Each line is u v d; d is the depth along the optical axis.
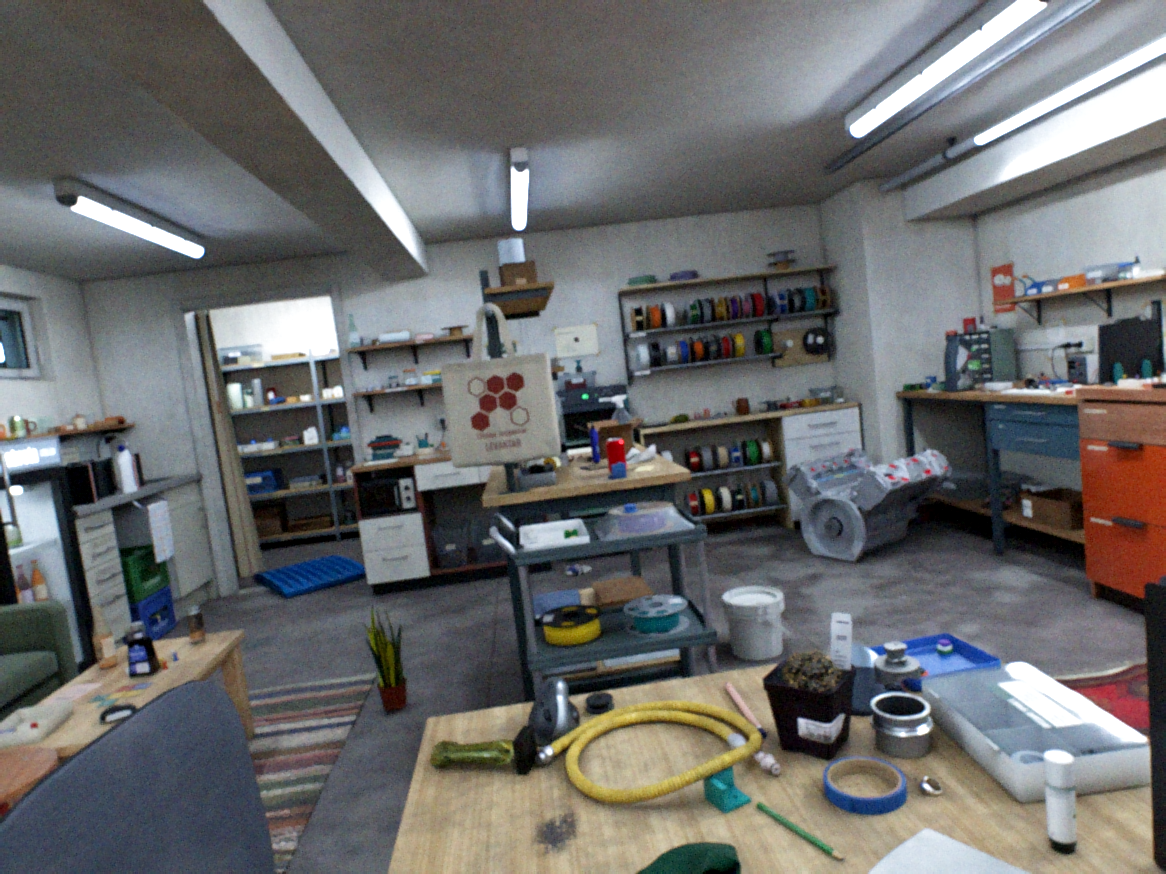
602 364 5.316
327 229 3.432
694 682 1.193
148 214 3.546
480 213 4.444
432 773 1.005
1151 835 0.713
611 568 4.736
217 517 5.160
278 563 6.116
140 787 0.730
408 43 2.163
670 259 5.299
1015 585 3.534
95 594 3.763
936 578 3.779
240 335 6.939
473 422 2.308
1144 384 2.849
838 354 5.370
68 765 0.675
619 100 2.840
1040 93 3.353
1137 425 2.876
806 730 0.927
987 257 4.751
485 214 4.486
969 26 2.431
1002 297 4.650
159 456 5.091
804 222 5.364
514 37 2.208
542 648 2.221
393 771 2.498
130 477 4.248
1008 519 4.010
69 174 2.883
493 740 1.079
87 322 4.978
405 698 3.020
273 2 1.849
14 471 3.232
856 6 2.265
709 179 4.281
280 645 3.980
